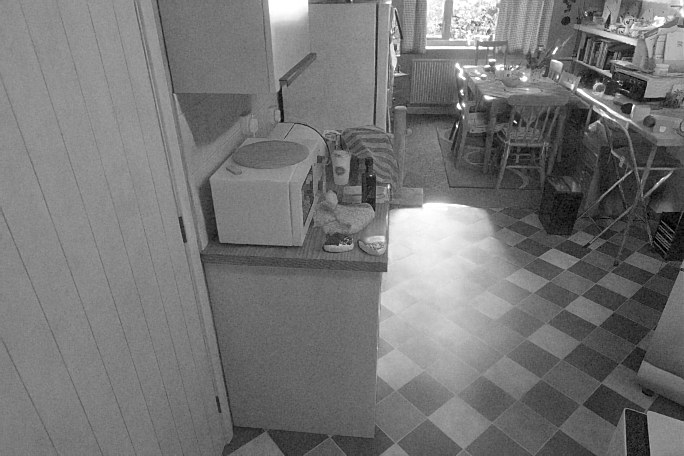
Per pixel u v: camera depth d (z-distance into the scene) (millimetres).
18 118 789
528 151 5095
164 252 1329
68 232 925
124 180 1114
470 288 2881
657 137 2617
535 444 1915
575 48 5980
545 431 1969
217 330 1749
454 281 2950
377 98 2493
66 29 896
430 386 2195
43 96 844
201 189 1550
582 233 3474
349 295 1599
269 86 1309
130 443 1188
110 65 1040
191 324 1537
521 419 2024
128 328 1157
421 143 5418
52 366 895
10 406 797
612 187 3382
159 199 1288
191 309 1532
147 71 1198
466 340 2469
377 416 2049
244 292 1645
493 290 2859
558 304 2728
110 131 1050
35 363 851
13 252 790
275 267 1577
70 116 917
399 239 3434
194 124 1474
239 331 1739
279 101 2611
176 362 1436
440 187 4274
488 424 2004
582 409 2066
